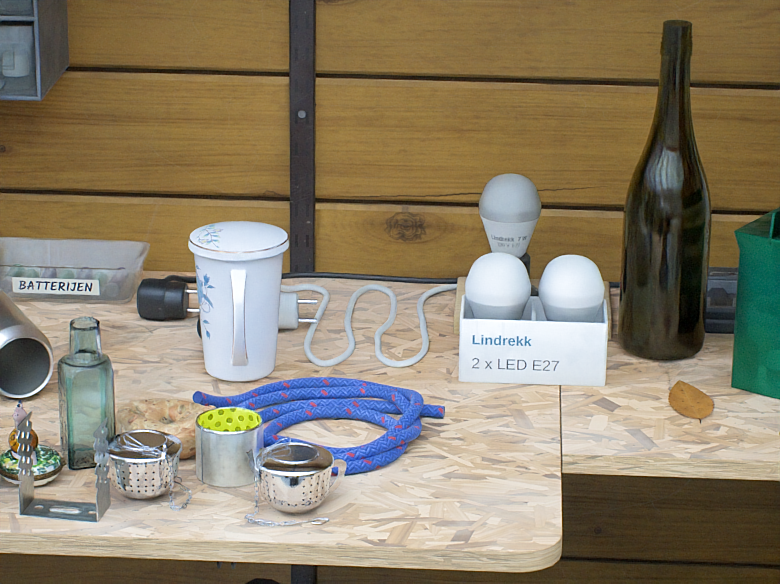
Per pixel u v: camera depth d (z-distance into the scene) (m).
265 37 2.300
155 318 2.230
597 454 1.945
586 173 2.325
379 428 1.992
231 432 1.855
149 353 2.153
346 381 2.065
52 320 2.233
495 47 2.289
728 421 2.016
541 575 2.474
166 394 2.059
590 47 2.283
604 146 2.315
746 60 2.278
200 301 2.074
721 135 2.304
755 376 2.063
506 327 2.074
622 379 2.106
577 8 2.271
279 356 2.150
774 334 2.033
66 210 2.372
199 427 1.866
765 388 2.064
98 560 2.501
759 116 2.295
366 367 2.126
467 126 2.317
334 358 2.130
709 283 2.276
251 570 2.494
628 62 2.286
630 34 2.276
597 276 2.078
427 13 2.282
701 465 1.942
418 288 2.333
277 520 1.815
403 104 2.313
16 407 1.875
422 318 2.233
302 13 2.277
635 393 2.074
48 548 1.792
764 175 2.315
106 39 2.310
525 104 2.306
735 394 2.075
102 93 2.328
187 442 1.912
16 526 1.800
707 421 2.015
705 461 1.940
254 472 1.815
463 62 2.296
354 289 2.328
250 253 2.030
